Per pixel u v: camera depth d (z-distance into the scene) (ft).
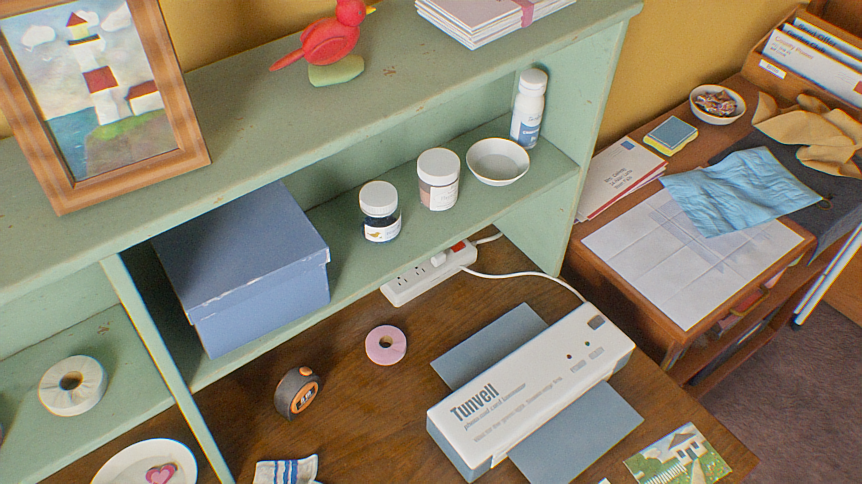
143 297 2.712
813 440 5.993
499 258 4.051
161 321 2.640
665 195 4.243
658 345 3.855
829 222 4.105
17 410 2.384
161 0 2.163
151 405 2.408
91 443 2.316
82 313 2.616
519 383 3.259
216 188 1.907
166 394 2.438
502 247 4.108
